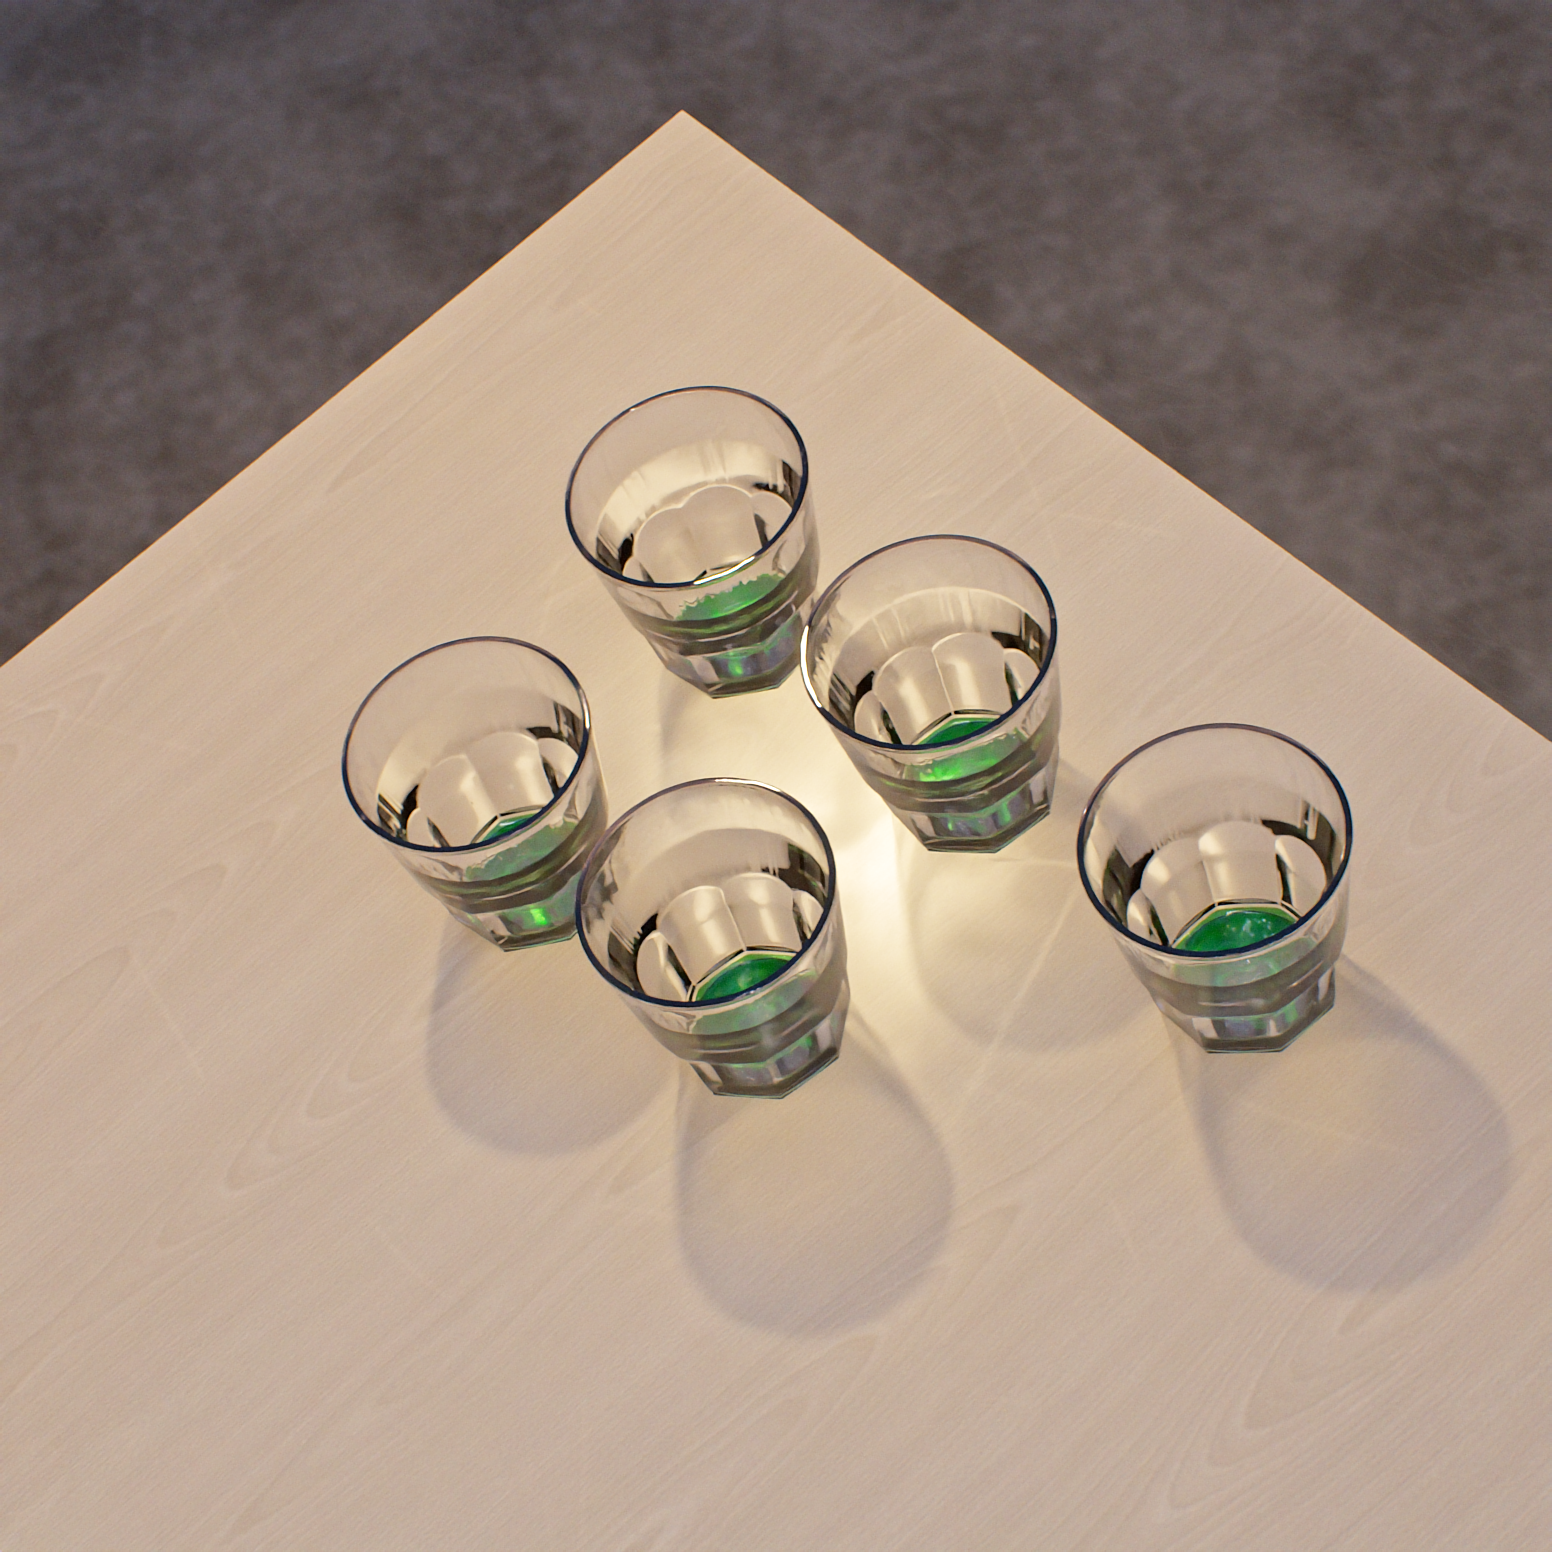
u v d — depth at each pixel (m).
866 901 1.439
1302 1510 1.281
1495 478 2.377
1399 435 2.409
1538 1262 1.309
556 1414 1.356
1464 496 2.375
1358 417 2.423
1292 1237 1.332
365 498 1.593
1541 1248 1.311
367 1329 1.390
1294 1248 1.330
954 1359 1.335
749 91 2.677
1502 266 2.460
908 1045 1.403
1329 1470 1.286
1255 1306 1.322
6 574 2.591
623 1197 1.396
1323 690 1.445
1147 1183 1.354
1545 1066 1.346
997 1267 1.350
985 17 2.666
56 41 2.847
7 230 2.757
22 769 1.556
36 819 1.542
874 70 2.662
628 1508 1.332
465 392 1.611
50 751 1.558
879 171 2.614
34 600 2.574
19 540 2.604
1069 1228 1.352
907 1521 1.308
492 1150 1.418
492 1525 1.340
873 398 1.564
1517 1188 1.324
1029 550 1.508
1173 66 2.606
